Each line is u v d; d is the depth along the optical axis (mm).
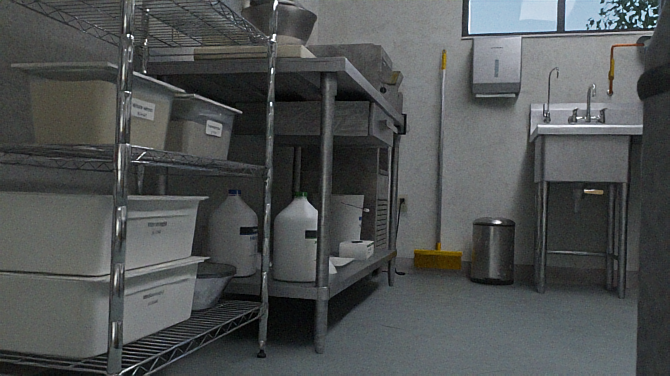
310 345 1884
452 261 3660
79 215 1097
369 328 2156
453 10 3744
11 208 1126
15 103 1432
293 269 1886
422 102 3780
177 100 1455
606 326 2331
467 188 3701
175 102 1489
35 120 1159
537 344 1997
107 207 1107
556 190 3574
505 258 3393
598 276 3505
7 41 1403
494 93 3595
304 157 3482
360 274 2256
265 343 1727
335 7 3931
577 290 3277
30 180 1487
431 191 3755
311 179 3469
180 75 2024
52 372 1523
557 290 3252
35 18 1487
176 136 1457
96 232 1097
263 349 1722
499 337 2082
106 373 1022
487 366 1711
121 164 1019
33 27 1482
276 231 1912
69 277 1088
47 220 1112
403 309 2546
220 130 1606
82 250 1100
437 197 3745
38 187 1515
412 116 3793
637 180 3467
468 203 3698
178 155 1283
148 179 2012
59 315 1102
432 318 2375
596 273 3508
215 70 1822
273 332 2044
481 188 3681
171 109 1620
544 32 3642
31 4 1473
